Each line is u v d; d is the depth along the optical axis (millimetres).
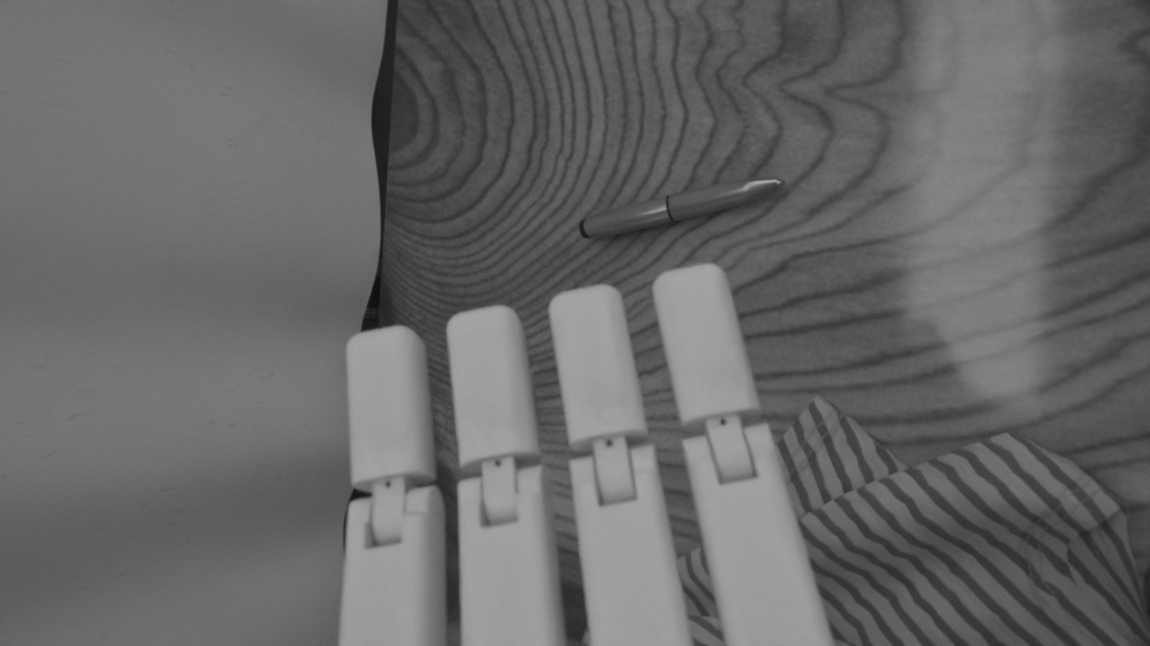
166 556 449
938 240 395
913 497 375
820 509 399
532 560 126
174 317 441
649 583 120
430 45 548
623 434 137
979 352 385
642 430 137
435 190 543
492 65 524
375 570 129
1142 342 355
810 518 399
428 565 130
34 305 376
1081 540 360
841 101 418
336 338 552
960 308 389
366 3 550
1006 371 379
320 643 549
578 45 493
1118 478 358
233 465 465
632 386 139
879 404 406
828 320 419
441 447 536
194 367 453
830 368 418
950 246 392
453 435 531
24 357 375
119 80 404
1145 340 354
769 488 126
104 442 399
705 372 137
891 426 403
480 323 147
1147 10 357
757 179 425
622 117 478
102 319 406
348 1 535
